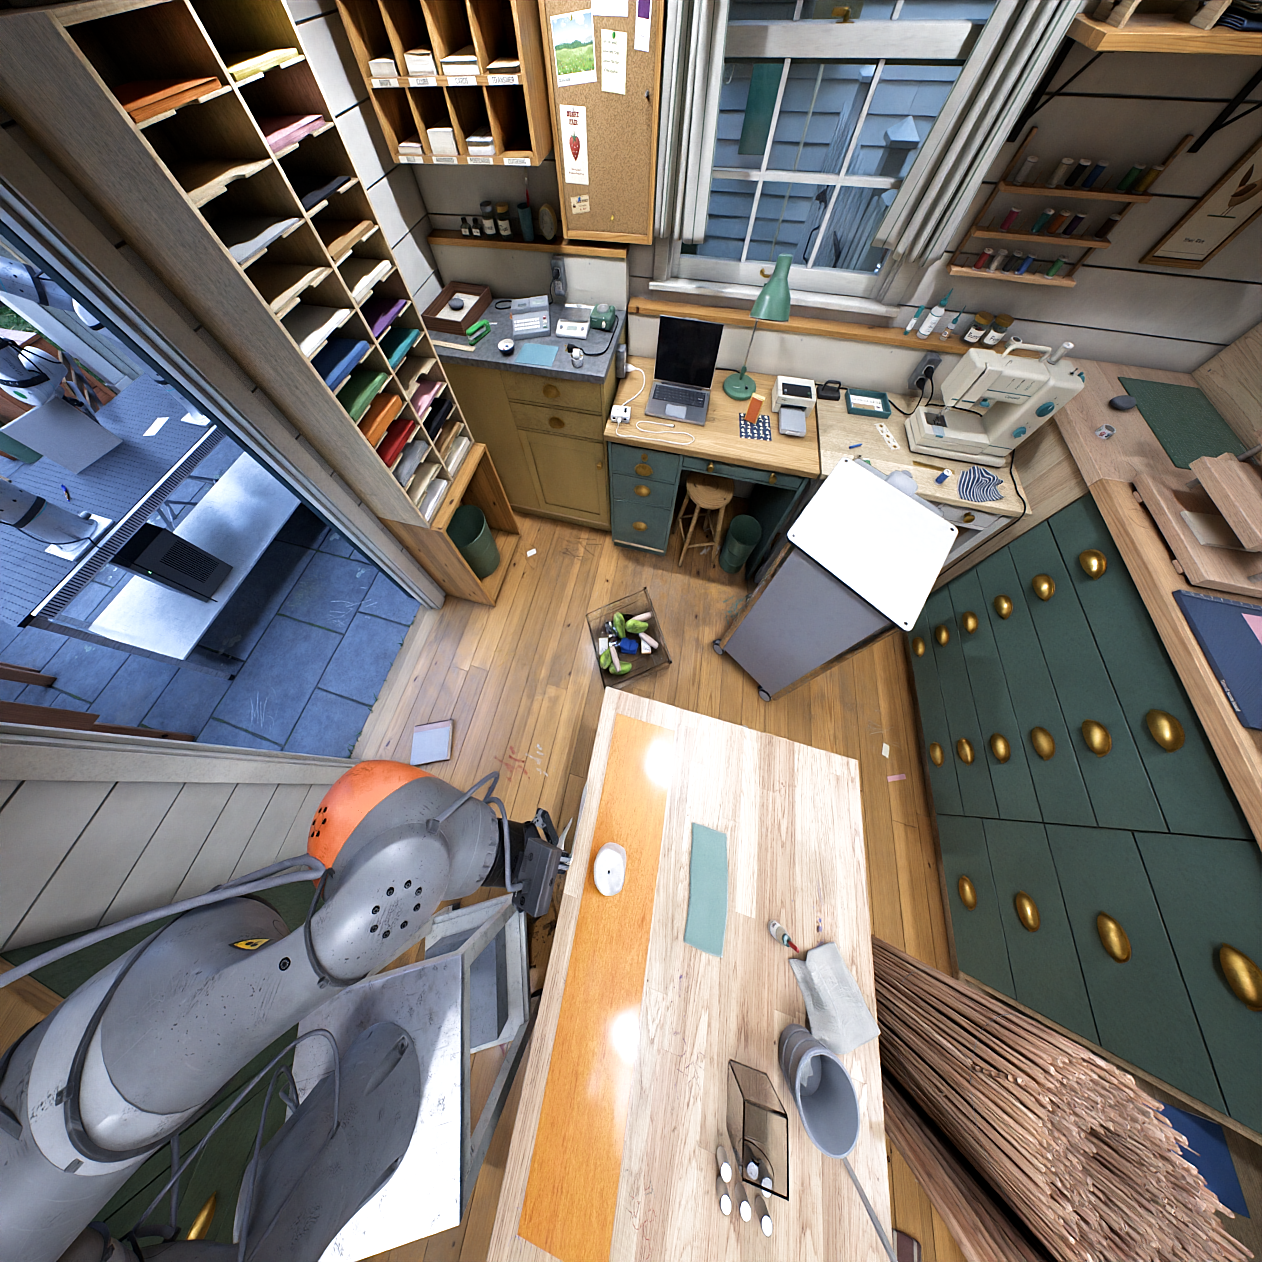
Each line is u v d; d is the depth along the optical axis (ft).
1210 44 2.034
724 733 2.418
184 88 1.843
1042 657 3.447
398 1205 1.961
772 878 2.065
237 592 6.675
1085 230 3.078
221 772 3.243
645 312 4.570
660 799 2.265
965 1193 1.567
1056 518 3.518
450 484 4.682
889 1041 2.133
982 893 3.642
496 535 6.811
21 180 1.812
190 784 3.048
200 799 3.141
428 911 0.975
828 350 4.342
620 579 6.382
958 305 3.814
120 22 1.885
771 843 2.138
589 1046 1.801
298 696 5.738
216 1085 0.773
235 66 2.088
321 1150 1.594
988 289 3.643
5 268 3.542
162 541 5.041
